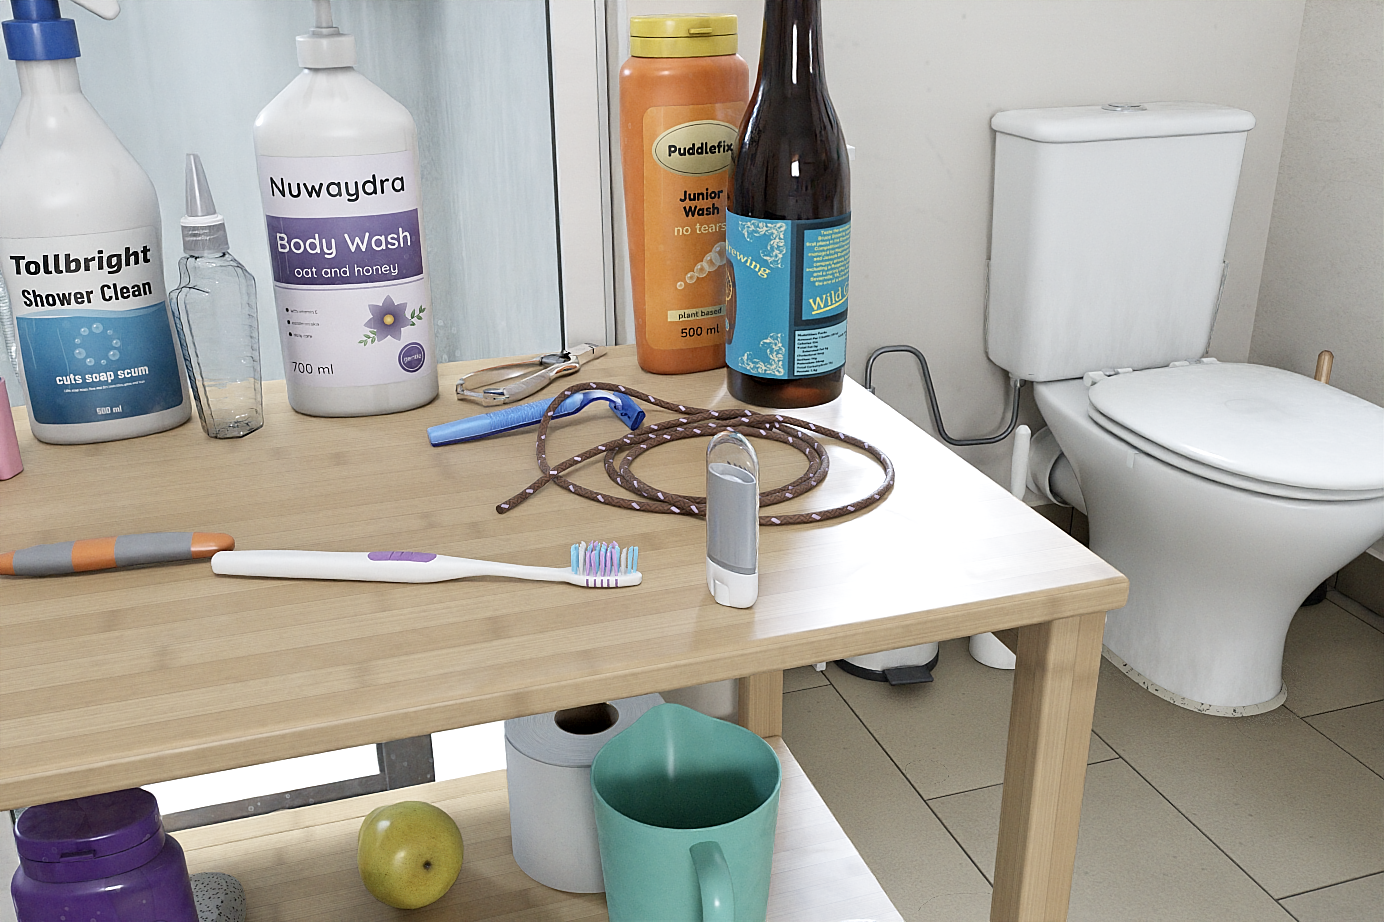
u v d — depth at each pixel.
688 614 0.531
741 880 0.718
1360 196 2.088
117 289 0.693
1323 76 2.130
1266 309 2.320
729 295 0.754
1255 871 1.568
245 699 0.474
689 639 0.512
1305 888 1.539
